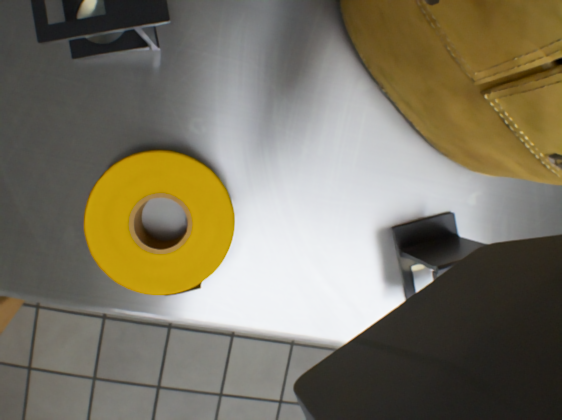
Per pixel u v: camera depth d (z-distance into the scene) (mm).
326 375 84
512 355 70
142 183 227
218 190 233
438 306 92
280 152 265
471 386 67
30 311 1081
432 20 175
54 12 240
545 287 82
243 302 269
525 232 295
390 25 210
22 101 241
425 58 201
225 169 261
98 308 256
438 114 232
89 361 1113
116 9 198
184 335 1146
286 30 260
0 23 235
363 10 226
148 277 231
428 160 281
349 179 273
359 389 75
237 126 260
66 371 1106
